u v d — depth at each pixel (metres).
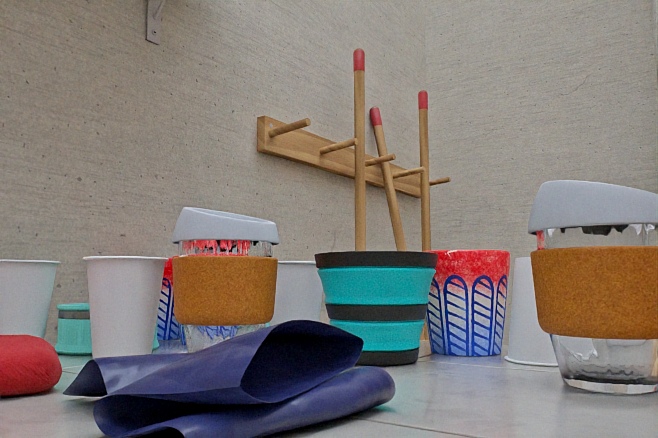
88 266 0.457
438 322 0.507
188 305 0.427
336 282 0.442
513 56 1.425
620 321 0.314
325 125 1.120
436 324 0.509
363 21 1.282
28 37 0.628
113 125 0.711
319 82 1.113
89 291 0.457
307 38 1.088
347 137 1.187
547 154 1.352
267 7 0.991
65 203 0.650
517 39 1.424
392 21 1.409
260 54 0.965
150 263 0.460
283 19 1.028
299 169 1.036
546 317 0.347
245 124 0.921
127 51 0.737
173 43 0.804
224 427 0.206
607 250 0.318
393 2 1.421
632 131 1.252
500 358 0.479
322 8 1.141
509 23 1.440
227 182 0.876
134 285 0.451
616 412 0.277
